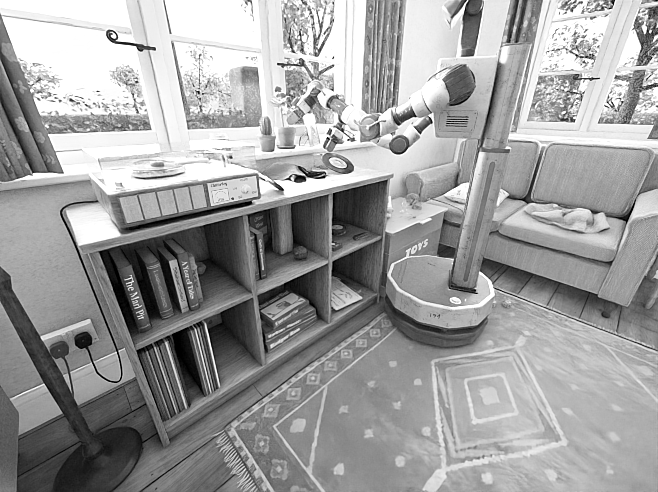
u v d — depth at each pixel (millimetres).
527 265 1800
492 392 1182
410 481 898
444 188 2435
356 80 1821
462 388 1199
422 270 1565
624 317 1625
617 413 1102
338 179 1280
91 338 1060
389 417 1084
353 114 1173
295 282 1577
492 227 1865
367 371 1275
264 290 1095
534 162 2080
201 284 1113
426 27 1918
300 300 1412
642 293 1840
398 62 1729
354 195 1612
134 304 829
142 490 883
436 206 2044
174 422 995
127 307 982
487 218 1231
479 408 1118
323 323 1459
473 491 874
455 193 2117
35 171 832
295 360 1338
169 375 953
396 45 1696
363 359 1337
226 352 1283
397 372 1271
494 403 1138
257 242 1076
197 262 1208
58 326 1026
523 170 2121
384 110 1784
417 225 1806
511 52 1005
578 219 1654
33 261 928
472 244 1294
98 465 902
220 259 1209
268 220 1472
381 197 1479
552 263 1700
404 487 883
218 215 858
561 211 1696
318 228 1289
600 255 1508
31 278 937
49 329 1011
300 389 1192
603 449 985
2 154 767
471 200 1235
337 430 1040
